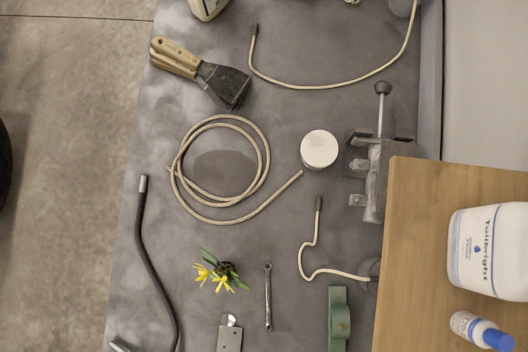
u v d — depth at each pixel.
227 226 0.889
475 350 0.410
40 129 1.856
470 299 0.418
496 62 0.613
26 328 1.719
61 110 1.868
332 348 0.835
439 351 0.410
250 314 0.861
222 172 0.906
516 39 0.554
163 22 0.961
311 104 0.927
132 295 0.869
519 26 0.547
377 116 0.921
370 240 0.881
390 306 0.418
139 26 1.925
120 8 1.942
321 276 0.871
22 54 1.916
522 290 0.293
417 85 0.931
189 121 0.924
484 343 0.351
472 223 0.370
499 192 0.434
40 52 1.915
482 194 0.434
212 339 0.854
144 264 0.871
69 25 1.934
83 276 1.754
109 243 1.775
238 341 0.845
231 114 0.925
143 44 1.911
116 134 1.847
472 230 0.367
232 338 0.847
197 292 0.869
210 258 0.805
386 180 0.708
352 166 0.836
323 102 0.927
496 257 0.318
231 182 0.902
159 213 0.894
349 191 0.897
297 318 0.859
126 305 0.865
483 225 0.347
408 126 0.917
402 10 0.960
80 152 1.837
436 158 0.805
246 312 0.862
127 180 0.906
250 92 0.932
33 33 1.932
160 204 0.897
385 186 0.706
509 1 0.579
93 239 1.778
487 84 0.641
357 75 0.936
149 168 0.909
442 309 0.417
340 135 0.916
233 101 0.868
